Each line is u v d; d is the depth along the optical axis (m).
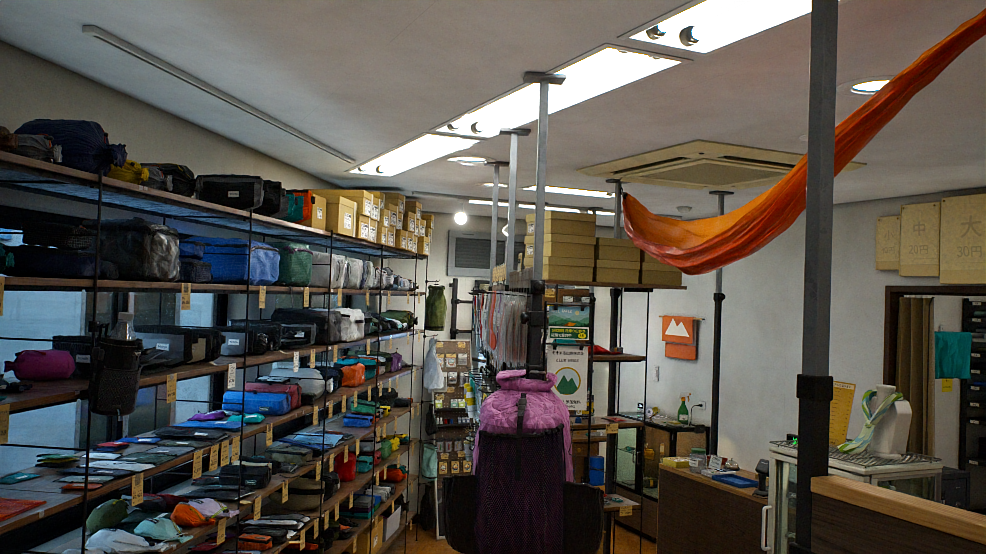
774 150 3.363
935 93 2.397
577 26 1.919
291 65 2.346
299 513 3.852
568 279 3.907
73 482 2.125
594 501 2.128
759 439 5.556
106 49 2.251
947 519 0.891
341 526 4.409
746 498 3.815
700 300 6.185
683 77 2.323
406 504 5.579
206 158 3.366
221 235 3.522
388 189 5.130
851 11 1.758
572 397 2.380
